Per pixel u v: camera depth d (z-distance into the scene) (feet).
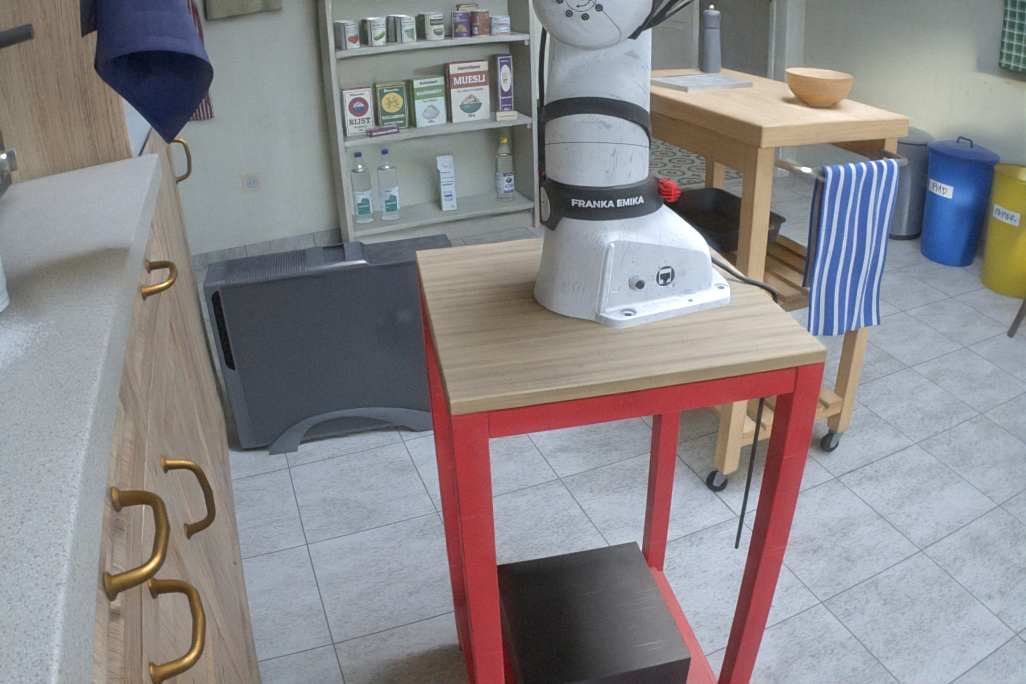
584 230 2.543
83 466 1.266
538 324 2.617
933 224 9.450
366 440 6.449
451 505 3.822
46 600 0.953
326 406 6.283
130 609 1.602
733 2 13.854
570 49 2.482
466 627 4.019
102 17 1.730
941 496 5.343
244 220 10.219
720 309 2.673
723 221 6.319
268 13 9.145
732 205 6.335
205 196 9.863
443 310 2.745
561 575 3.856
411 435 6.500
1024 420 6.138
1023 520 4.964
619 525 5.377
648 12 2.157
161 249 3.867
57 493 1.183
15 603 0.941
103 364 1.622
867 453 5.930
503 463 6.105
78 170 3.508
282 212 10.383
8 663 0.838
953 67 9.456
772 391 2.423
